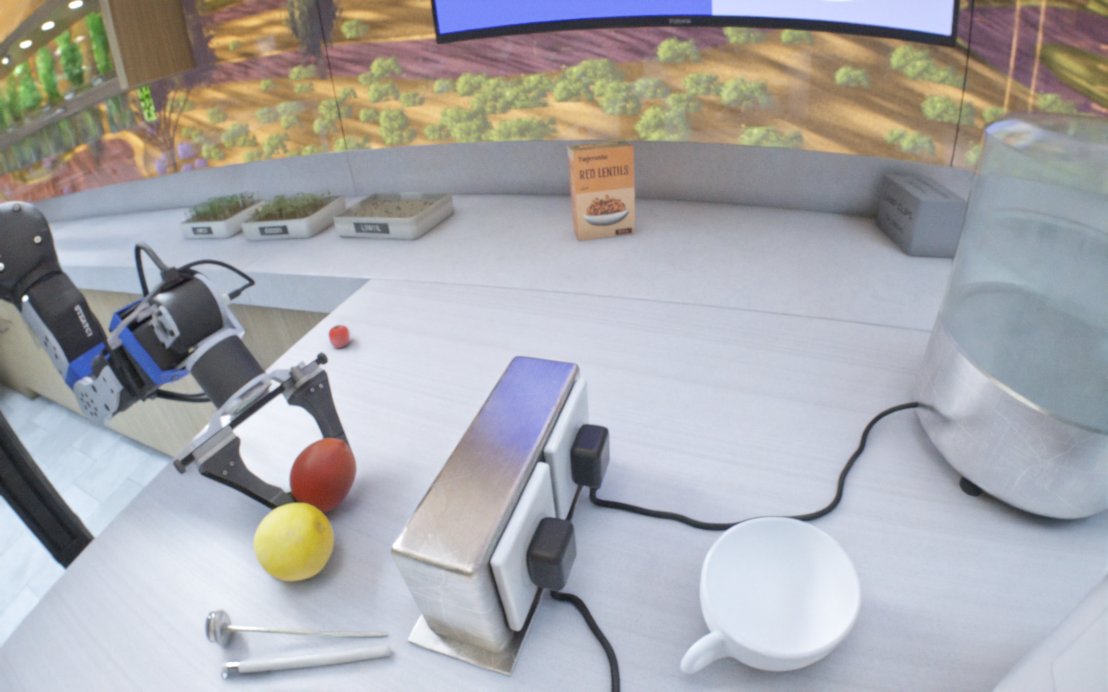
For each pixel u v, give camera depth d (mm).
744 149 941
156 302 399
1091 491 302
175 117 1339
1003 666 264
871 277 728
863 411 499
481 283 805
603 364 609
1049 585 301
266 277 955
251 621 362
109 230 1496
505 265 850
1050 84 653
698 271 779
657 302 713
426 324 719
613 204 876
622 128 1001
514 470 343
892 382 530
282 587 390
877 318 636
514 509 325
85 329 502
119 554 413
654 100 950
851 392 525
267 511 460
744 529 345
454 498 327
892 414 490
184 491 484
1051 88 656
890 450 451
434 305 762
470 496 328
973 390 365
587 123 1018
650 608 359
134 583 387
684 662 283
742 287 729
